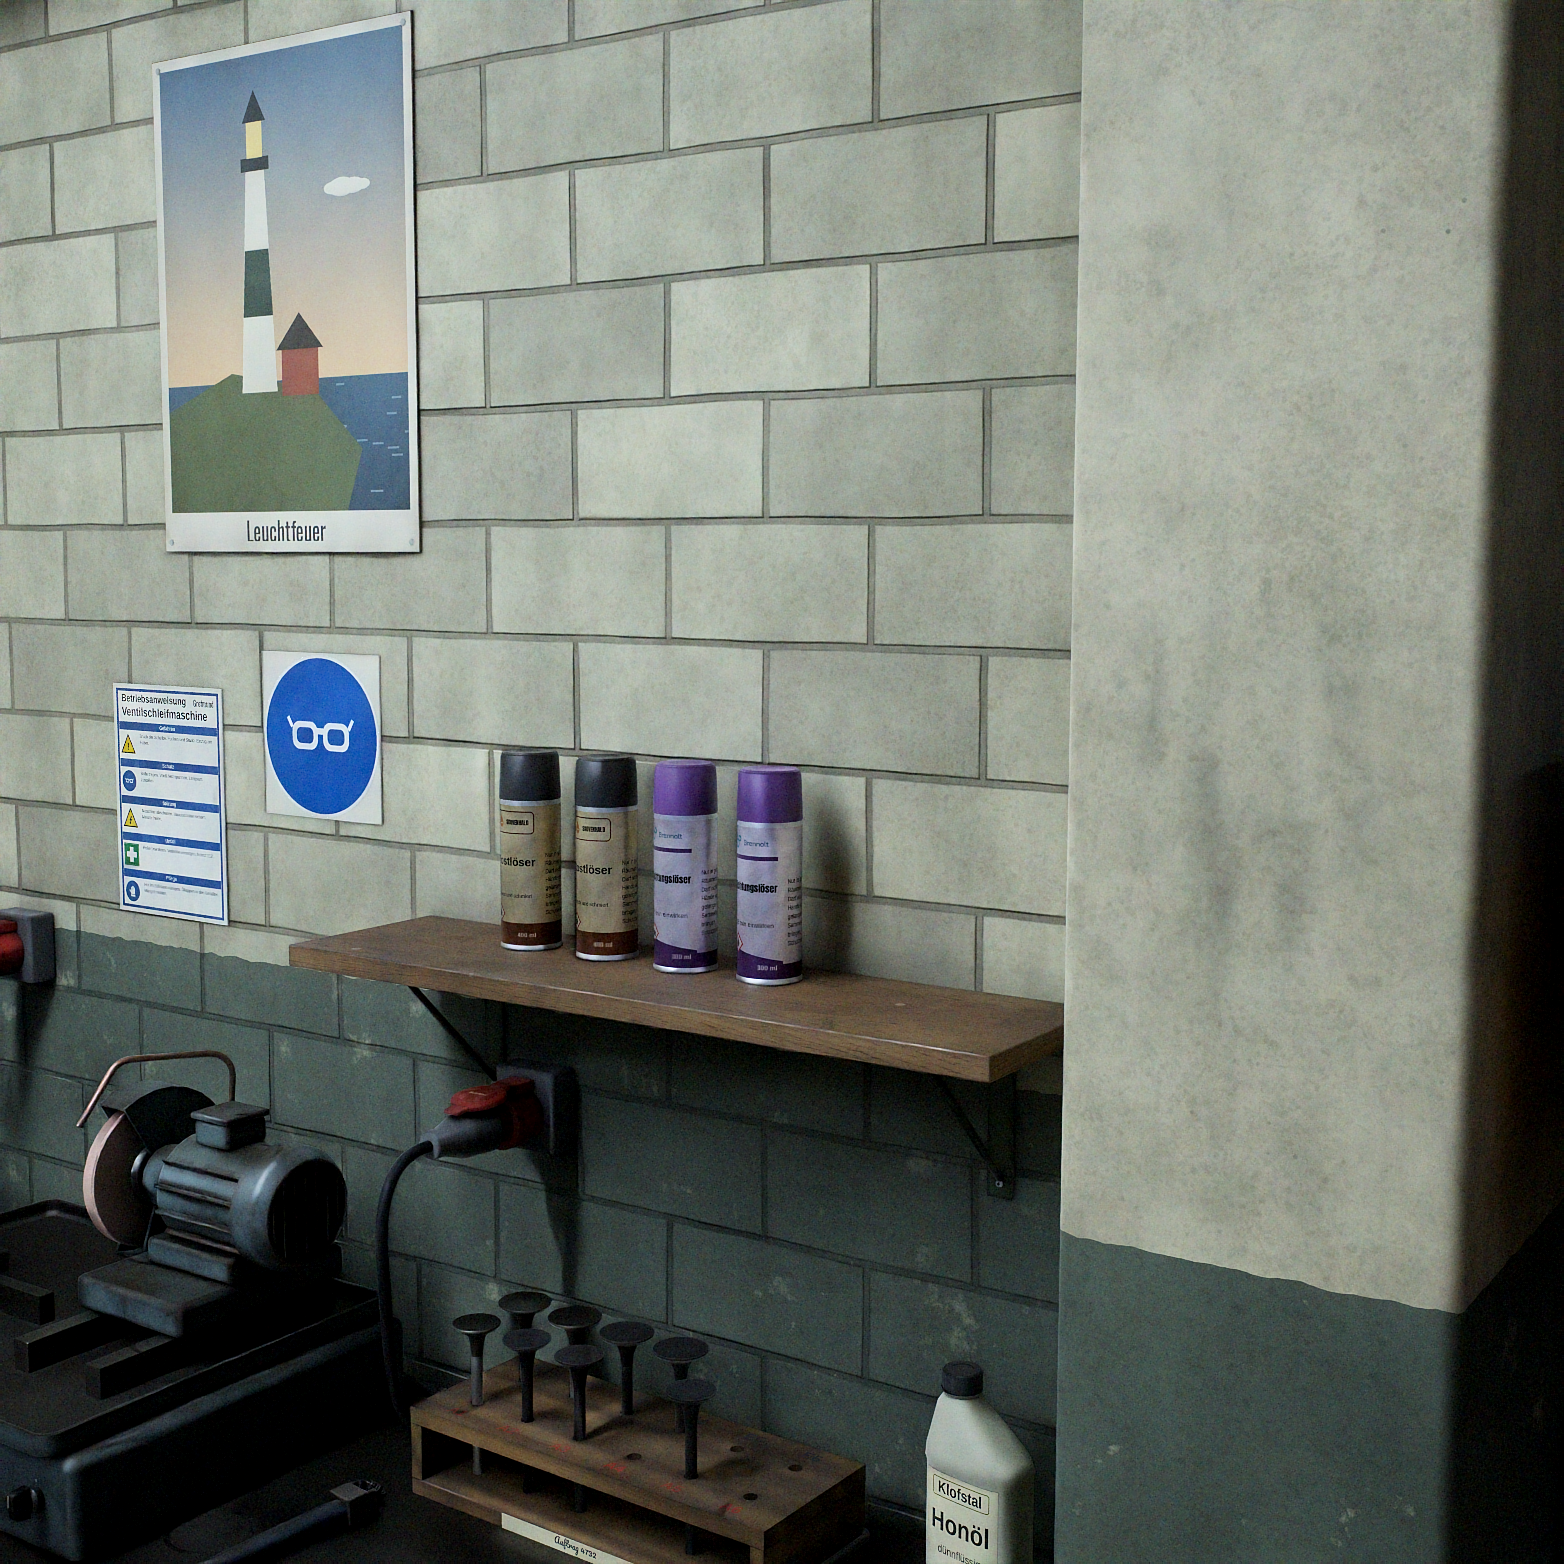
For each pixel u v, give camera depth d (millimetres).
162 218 2463
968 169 1848
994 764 1888
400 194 2240
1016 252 1828
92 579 2606
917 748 1933
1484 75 1255
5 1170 2828
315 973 2435
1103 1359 1485
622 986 1932
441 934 2195
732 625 2043
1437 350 1286
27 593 2685
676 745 2096
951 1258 1962
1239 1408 1428
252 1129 2227
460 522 2238
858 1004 1857
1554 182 1355
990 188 1837
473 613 2239
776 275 1976
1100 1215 1476
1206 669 1393
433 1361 2380
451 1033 2209
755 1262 2098
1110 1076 1462
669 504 2074
